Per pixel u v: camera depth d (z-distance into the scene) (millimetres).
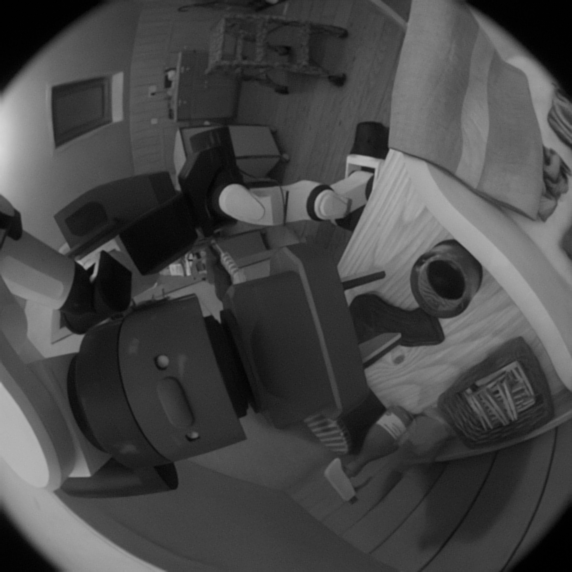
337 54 731
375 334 397
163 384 70
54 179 921
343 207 751
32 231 880
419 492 244
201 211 507
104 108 1108
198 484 431
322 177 1417
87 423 58
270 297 110
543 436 93
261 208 580
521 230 133
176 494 287
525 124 52
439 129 94
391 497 290
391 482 349
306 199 697
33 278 153
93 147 1201
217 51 578
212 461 762
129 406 65
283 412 105
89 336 76
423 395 351
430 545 102
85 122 1000
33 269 149
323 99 1048
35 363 53
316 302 116
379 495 327
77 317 279
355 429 961
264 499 491
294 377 110
